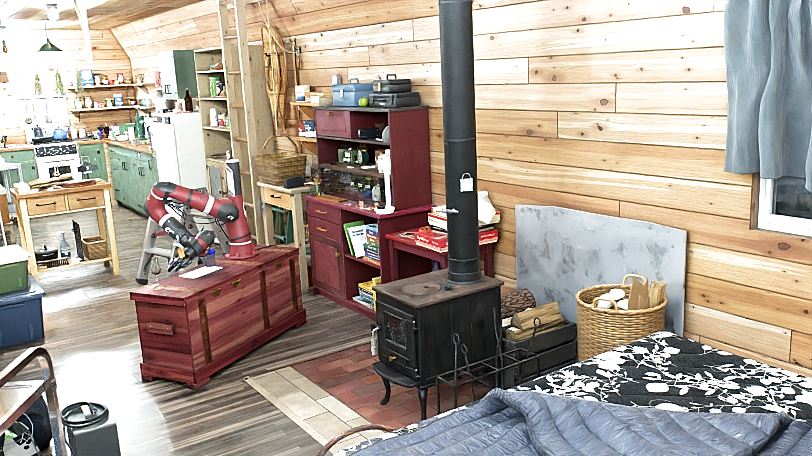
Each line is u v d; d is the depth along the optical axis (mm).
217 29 7152
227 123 6792
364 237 4787
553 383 2349
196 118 7246
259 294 4408
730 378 2328
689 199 3170
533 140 3905
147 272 5991
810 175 2582
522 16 3825
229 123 6239
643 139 3319
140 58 9822
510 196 4126
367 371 4025
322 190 5398
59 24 8864
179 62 7701
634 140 3361
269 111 6597
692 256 3204
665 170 3249
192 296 3871
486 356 3508
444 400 3636
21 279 4786
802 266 2806
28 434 2902
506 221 4189
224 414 3624
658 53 3183
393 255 4545
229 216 4346
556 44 3659
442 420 2076
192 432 3457
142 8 7378
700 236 3155
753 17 2685
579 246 3694
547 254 3896
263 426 3481
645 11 3203
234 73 6029
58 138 9604
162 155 7446
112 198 9774
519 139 3993
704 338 3221
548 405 1941
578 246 3700
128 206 9562
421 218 4730
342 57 5417
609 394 2260
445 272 3685
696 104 3071
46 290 5961
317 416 3530
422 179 4688
